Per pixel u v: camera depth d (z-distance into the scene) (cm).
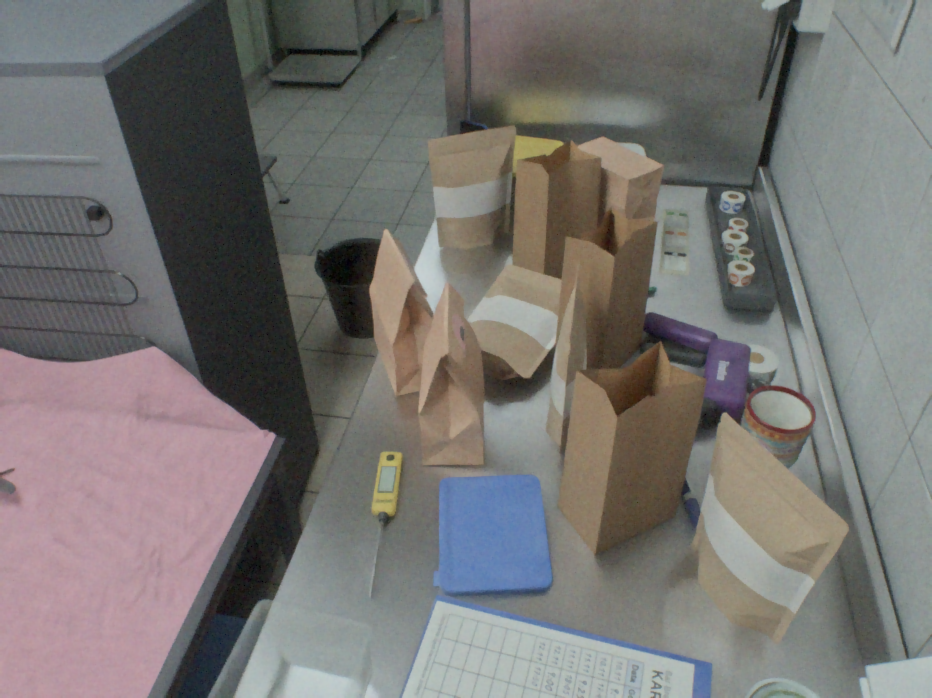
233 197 153.3
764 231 148.8
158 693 86.5
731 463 78.8
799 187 138.4
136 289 129.0
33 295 133.8
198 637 93.6
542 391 115.3
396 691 79.4
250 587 189.6
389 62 496.5
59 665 89.2
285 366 190.9
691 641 82.8
